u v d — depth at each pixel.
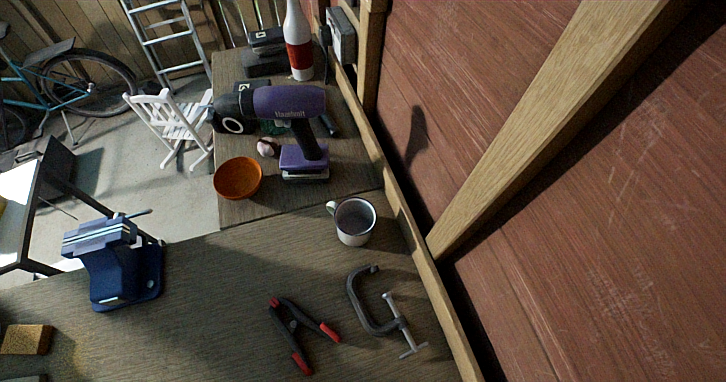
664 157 0.160
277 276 0.571
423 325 0.526
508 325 0.395
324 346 0.506
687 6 0.117
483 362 0.498
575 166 0.234
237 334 0.513
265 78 0.891
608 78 0.159
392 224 0.633
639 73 0.161
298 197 0.666
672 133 0.151
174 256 0.588
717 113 0.124
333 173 0.702
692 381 0.159
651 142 0.166
